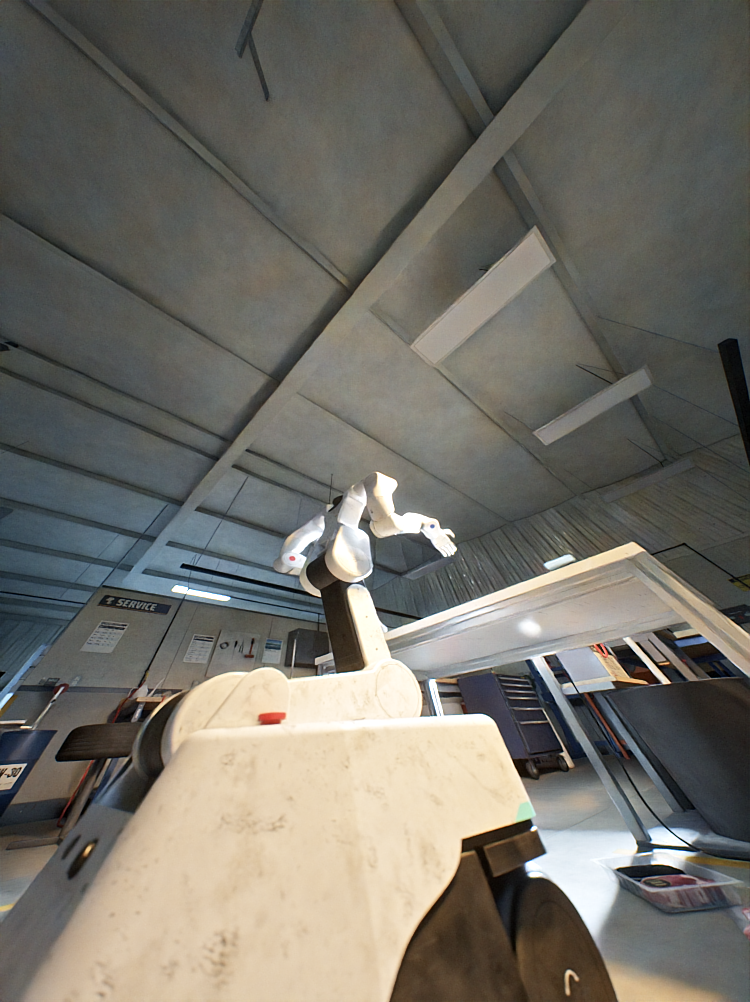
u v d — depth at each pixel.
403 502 5.891
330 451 4.724
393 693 0.614
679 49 1.911
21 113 2.058
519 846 0.371
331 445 4.624
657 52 1.913
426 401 4.017
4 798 2.112
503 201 2.493
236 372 3.659
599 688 1.184
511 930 0.322
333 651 0.756
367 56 1.916
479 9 1.795
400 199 2.432
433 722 0.459
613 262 2.812
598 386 3.895
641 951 0.491
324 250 2.727
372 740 0.398
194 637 3.949
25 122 2.089
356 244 2.673
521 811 0.403
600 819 1.194
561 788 1.875
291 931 0.244
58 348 3.376
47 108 2.048
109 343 3.312
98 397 3.895
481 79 2.003
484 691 2.845
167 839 0.275
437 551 7.585
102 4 1.762
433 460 4.962
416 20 1.795
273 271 2.825
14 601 7.051
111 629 3.473
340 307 3.096
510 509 6.193
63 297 2.956
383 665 0.653
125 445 4.418
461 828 0.353
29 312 3.053
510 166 2.229
